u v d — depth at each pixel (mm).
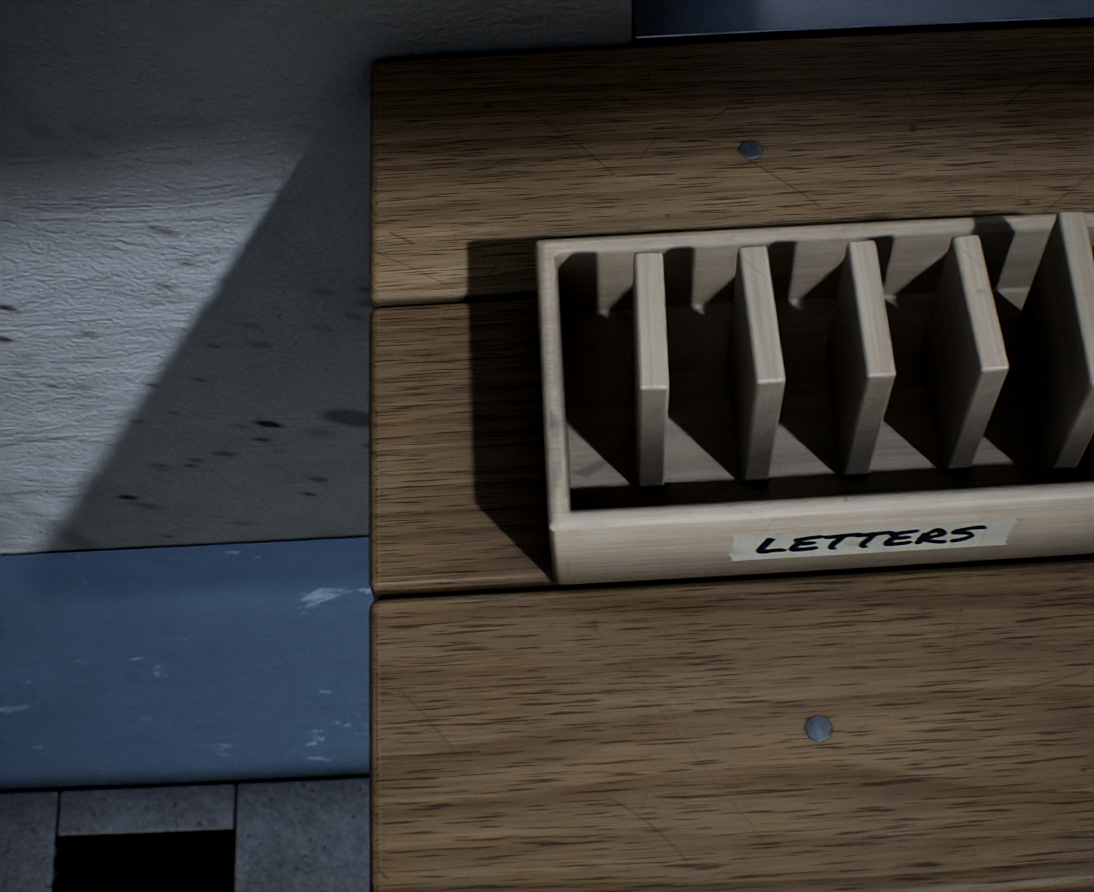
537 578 588
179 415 938
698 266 601
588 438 601
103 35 671
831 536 558
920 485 589
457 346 627
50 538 1066
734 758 556
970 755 554
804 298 622
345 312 855
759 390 533
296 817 1485
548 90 677
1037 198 648
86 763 1450
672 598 581
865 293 542
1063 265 549
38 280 818
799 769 554
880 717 560
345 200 774
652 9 694
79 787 1508
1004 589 579
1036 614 574
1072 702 560
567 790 553
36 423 939
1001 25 689
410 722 565
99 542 1074
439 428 613
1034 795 547
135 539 1072
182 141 732
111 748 1418
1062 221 552
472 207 654
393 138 669
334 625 1204
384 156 666
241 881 1461
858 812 547
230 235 794
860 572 585
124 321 853
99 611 1166
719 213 649
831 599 579
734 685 567
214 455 980
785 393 607
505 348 626
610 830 547
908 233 591
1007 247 599
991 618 574
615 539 554
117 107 710
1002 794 548
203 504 1033
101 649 1226
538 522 595
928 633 573
